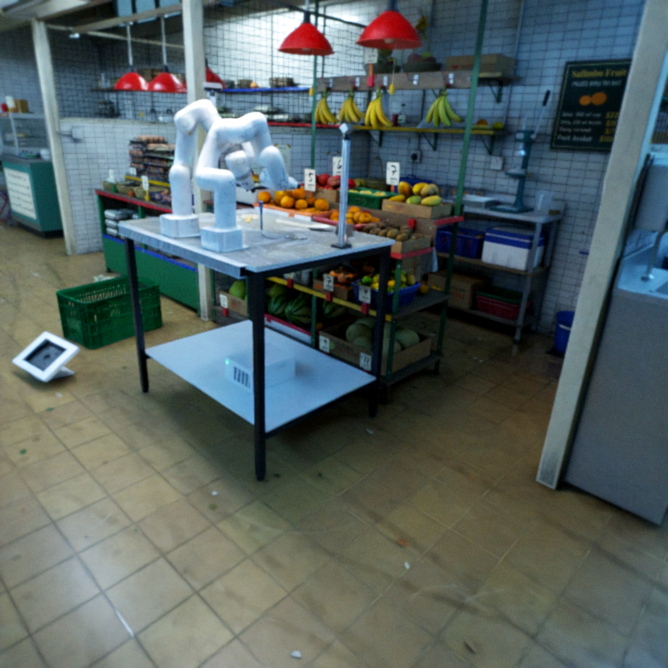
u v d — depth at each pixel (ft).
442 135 12.601
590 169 10.487
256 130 6.169
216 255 5.959
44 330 11.013
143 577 5.171
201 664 4.365
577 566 5.532
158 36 19.979
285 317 10.650
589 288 5.794
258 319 5.786
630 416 6.011
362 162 14.187
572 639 4.724
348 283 8.797
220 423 7.882
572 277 11.263
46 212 18.787
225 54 17.487
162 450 7.176
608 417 6.192
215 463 6.951
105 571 5.221
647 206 5.424
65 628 4.622
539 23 10.485
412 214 8.472
